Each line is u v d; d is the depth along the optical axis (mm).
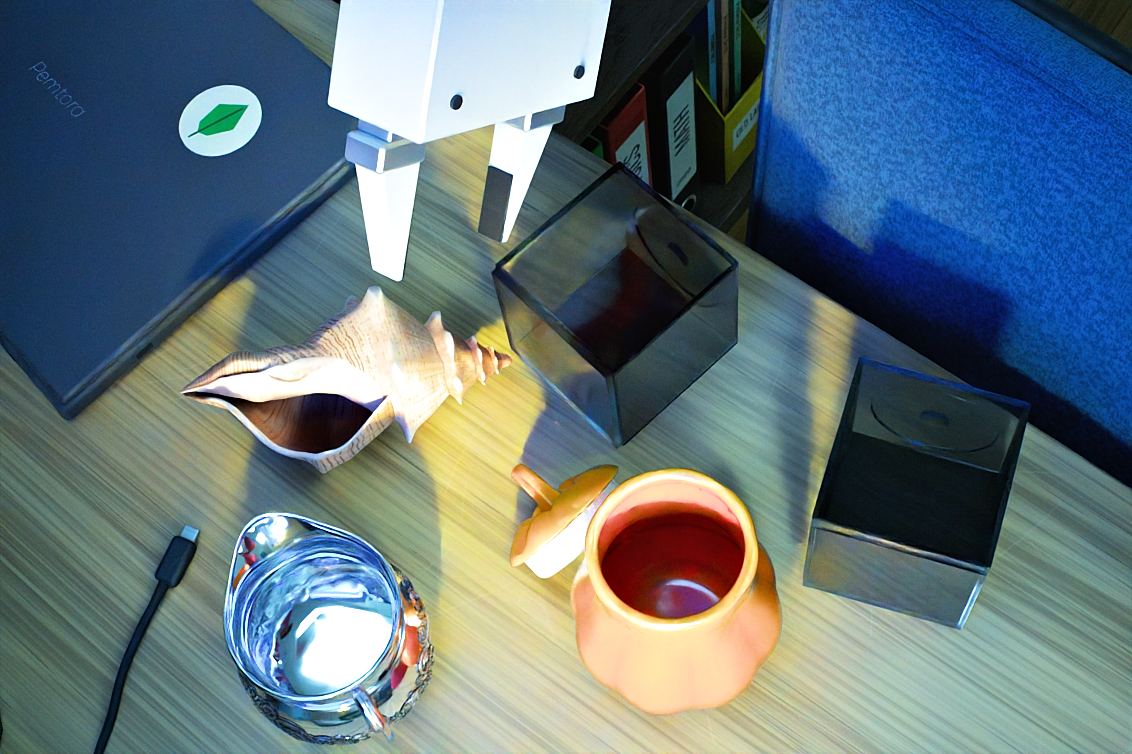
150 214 816
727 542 708
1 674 736
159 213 815
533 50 643
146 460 779
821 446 750
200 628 738
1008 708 687
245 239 803
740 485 746
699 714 700
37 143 844
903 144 733
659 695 654
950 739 684
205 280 798
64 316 794
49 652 739
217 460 776
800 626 713
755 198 880
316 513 759
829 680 701
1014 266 738
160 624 741
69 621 745
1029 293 744
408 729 709
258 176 819
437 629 729
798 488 742
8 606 751
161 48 864
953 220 745
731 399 765
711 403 765
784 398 763
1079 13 1748
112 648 738
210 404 790
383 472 765
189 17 872
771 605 660
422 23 591
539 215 820
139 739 717
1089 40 675
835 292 870
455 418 774
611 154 1302
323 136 826
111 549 760
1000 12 661
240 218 809
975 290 776
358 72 616
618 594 717
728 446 755
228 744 713
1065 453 737
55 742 719
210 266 798
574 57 670
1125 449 780
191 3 876
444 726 708
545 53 651
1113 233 673
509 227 717
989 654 699
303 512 760
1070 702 685
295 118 833
